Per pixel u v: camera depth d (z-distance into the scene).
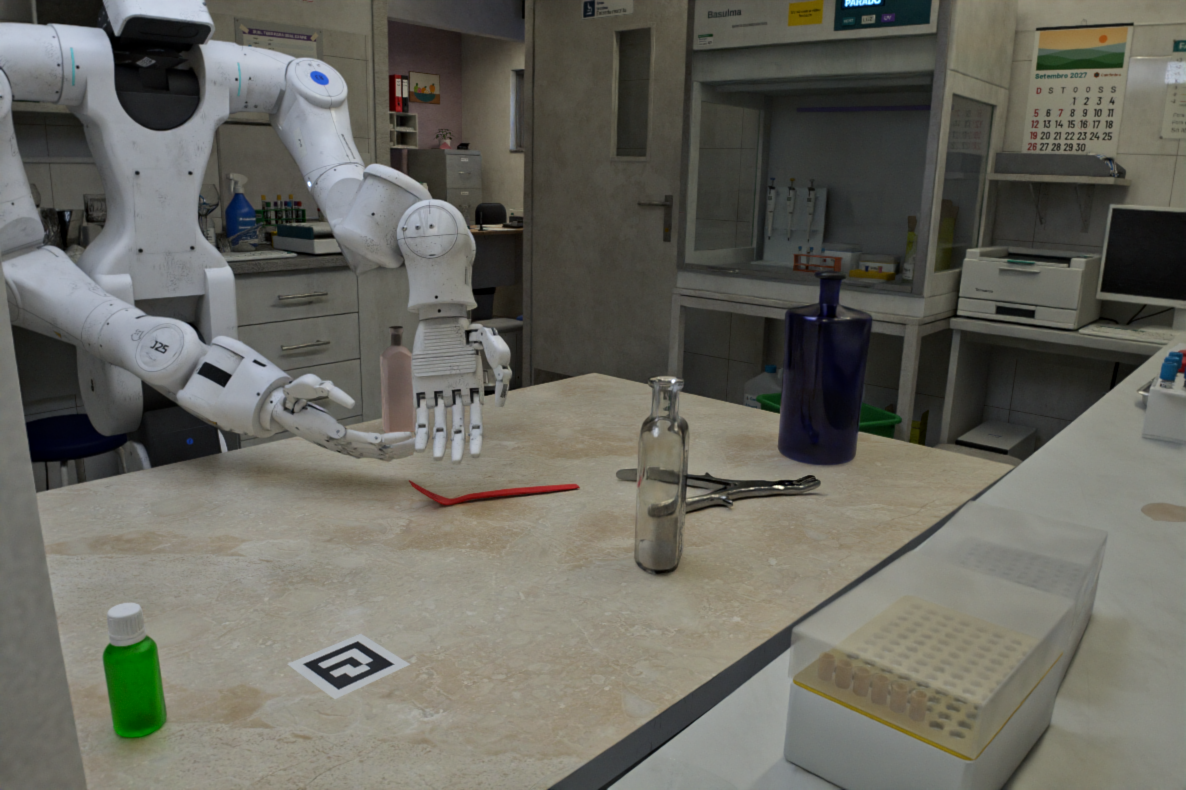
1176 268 2.563
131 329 1.061
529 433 1.263
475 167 8.841
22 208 1.124
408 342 3.106
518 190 8.993
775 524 0.951
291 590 0.771
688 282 3.180
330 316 2.844
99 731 0.564
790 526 0.946
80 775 0.433
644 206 3.864
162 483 1.021
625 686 0.640
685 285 3.191
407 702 0.612
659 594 0.784
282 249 2.903
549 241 4.270
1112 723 0.444
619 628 0.723
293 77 1.288
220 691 0.616
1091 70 2.780
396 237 0.984
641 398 1.480
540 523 0.938
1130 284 2.652
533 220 4.316
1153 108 2.689
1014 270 2.665
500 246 7.067
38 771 0.414
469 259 1.029
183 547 0.850
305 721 0.586
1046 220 2.955
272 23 3.130
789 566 0.848
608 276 4.067
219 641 0.682
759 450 1.211
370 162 3.560
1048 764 0.411
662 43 3.655
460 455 0.942
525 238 4.432
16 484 0.388
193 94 1.226
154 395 1.271
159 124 1.194
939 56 2.460
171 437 1.299
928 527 0.952
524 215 4.409
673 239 3.794
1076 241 2.905
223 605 0.739
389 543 0.876
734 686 0.683
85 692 0.606
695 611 0.755
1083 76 2.799
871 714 0.377
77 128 2.710
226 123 3.183
